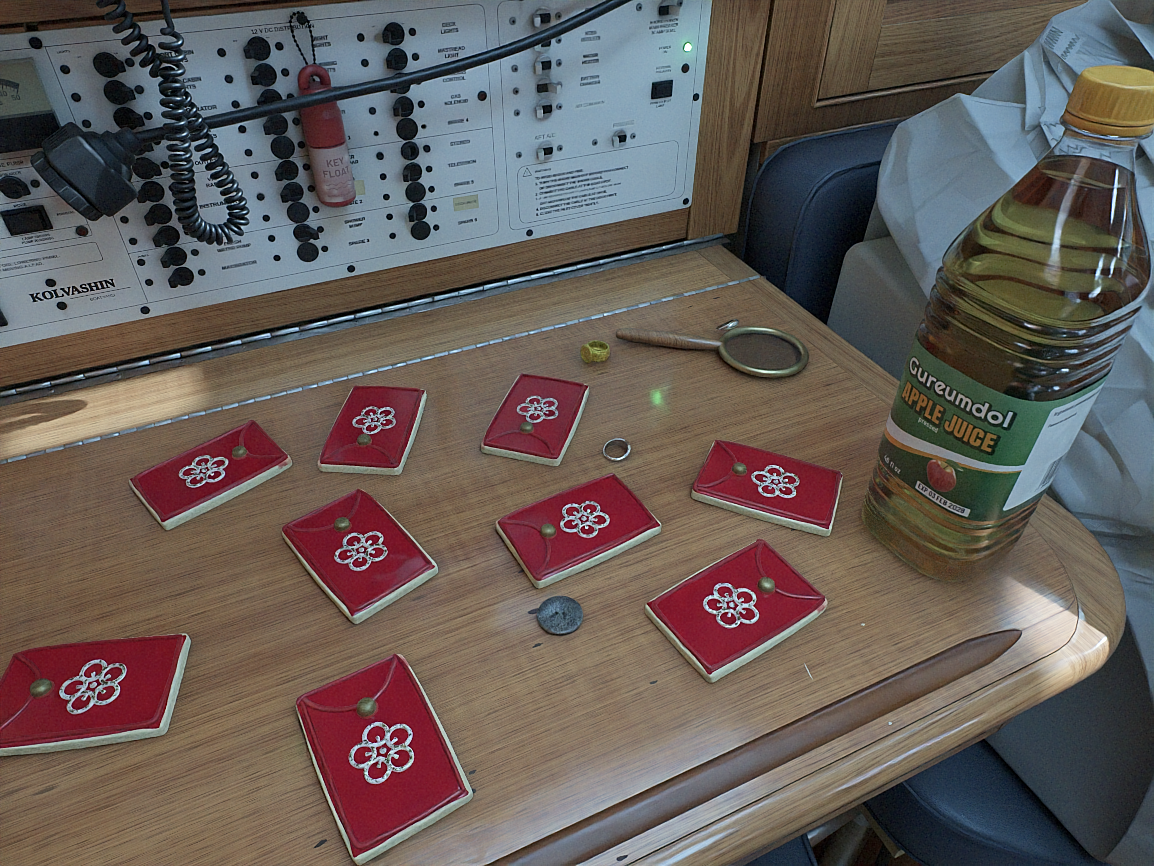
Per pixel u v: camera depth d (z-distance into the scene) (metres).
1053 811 0.690
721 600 0.474
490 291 0.773
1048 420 0.408
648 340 0.693
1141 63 0.654
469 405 0.635
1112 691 0.605
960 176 0.626
